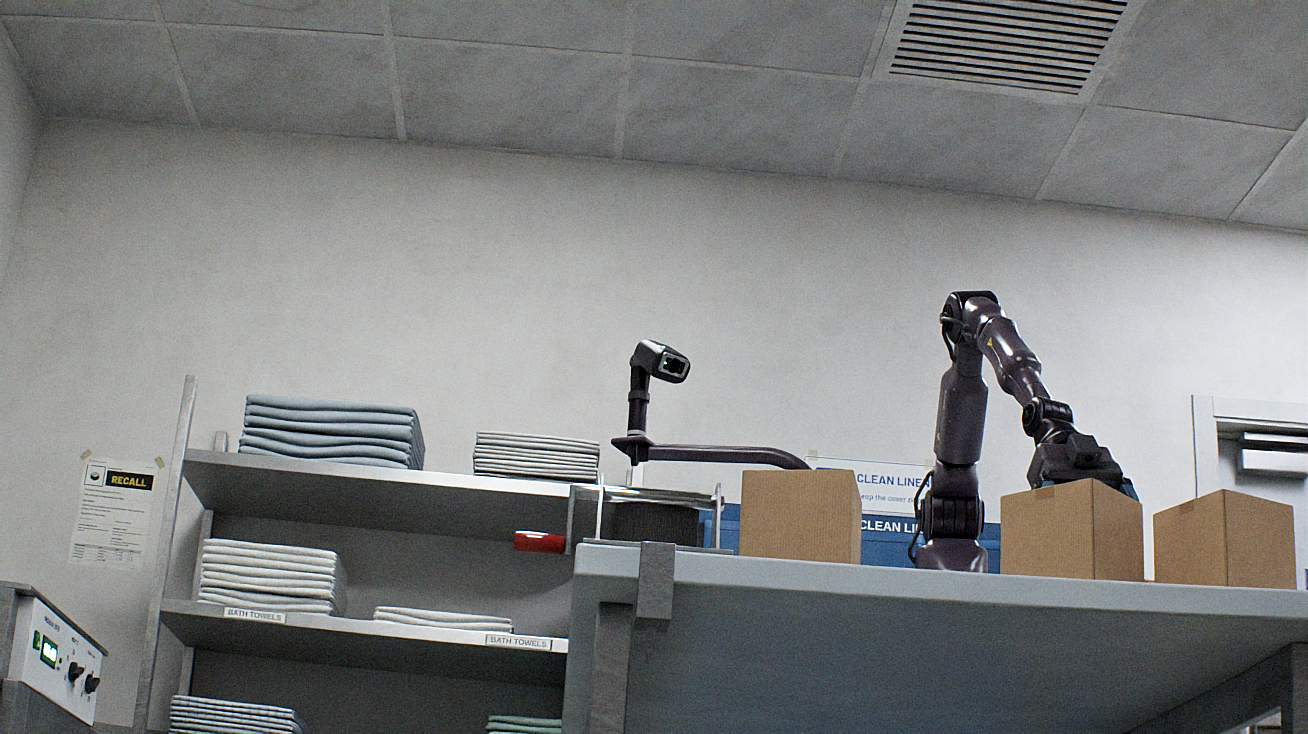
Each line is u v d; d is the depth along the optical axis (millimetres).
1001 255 4592
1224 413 4440
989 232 4618
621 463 4300
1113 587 1425
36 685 2937
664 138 4498
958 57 3999
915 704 1857
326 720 3999
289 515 4126
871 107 4265
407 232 4516
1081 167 4458
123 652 4028
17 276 4401
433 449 4285
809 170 4603
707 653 1661
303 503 4014
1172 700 1783
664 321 4458
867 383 4423
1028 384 2003
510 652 3694
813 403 4393
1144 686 1714
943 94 4176
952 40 3932
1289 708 1482
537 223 4548
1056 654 1582
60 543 4124
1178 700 1783
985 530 3655
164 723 3967
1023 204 4659
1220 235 4663
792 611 1472
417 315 4425
